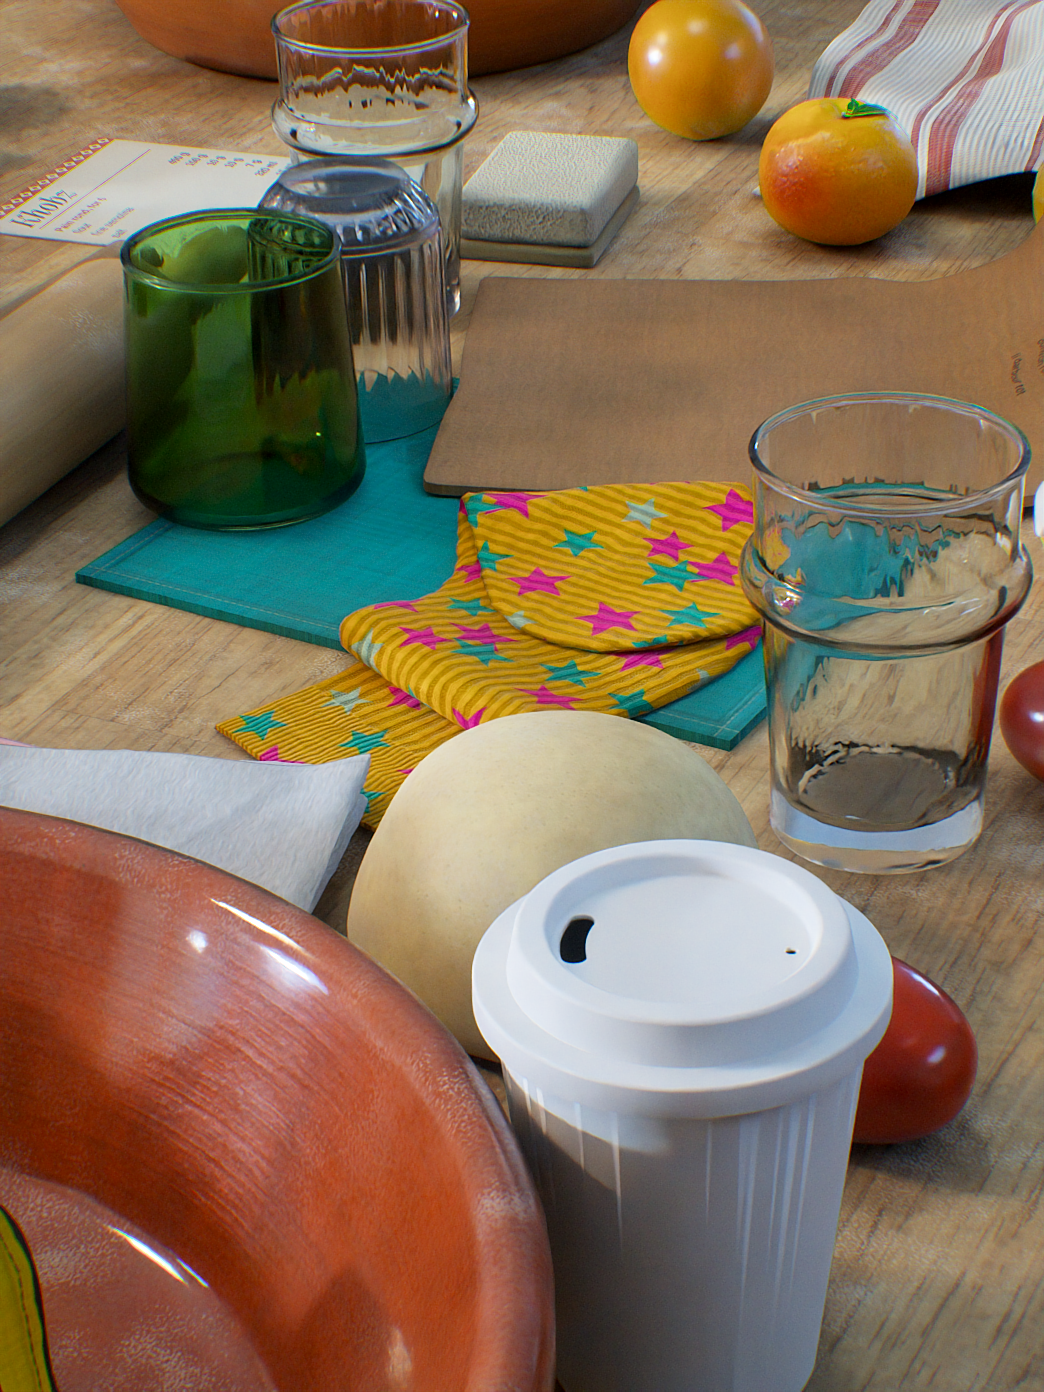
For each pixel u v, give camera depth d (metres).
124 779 0.933
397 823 0.837
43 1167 0.763
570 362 1.225
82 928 0.760
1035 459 1.133
